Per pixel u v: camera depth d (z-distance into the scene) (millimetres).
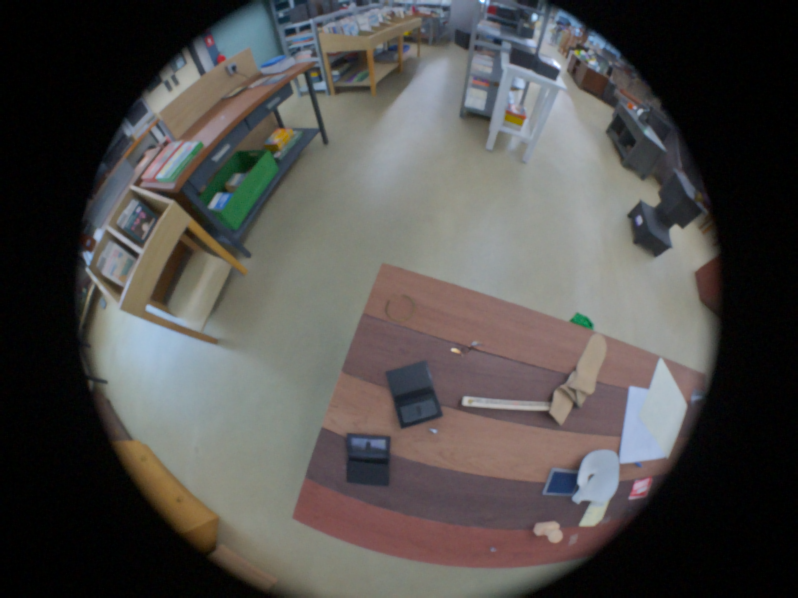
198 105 973
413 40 3618
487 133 2020
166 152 824
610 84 2412
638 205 1490
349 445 413
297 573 774
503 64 1109
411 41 3570
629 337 1278
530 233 1582
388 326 511
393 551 329
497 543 322
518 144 1971
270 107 1115
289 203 1726
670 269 1471
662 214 1221
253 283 1492
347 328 1377
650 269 1473
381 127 2053
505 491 374
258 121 1111
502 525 341
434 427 436
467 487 385
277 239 1609
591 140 2144
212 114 1011
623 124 1992
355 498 382
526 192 1726
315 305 1428
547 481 366
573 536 294
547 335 492
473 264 1500
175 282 1525
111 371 1208
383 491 388
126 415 1076
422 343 497
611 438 386
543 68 1014
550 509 341
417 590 745
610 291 1411
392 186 1743
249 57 1097
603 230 1608
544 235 1578
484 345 491
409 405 446
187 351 1321
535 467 388
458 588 733
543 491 358
